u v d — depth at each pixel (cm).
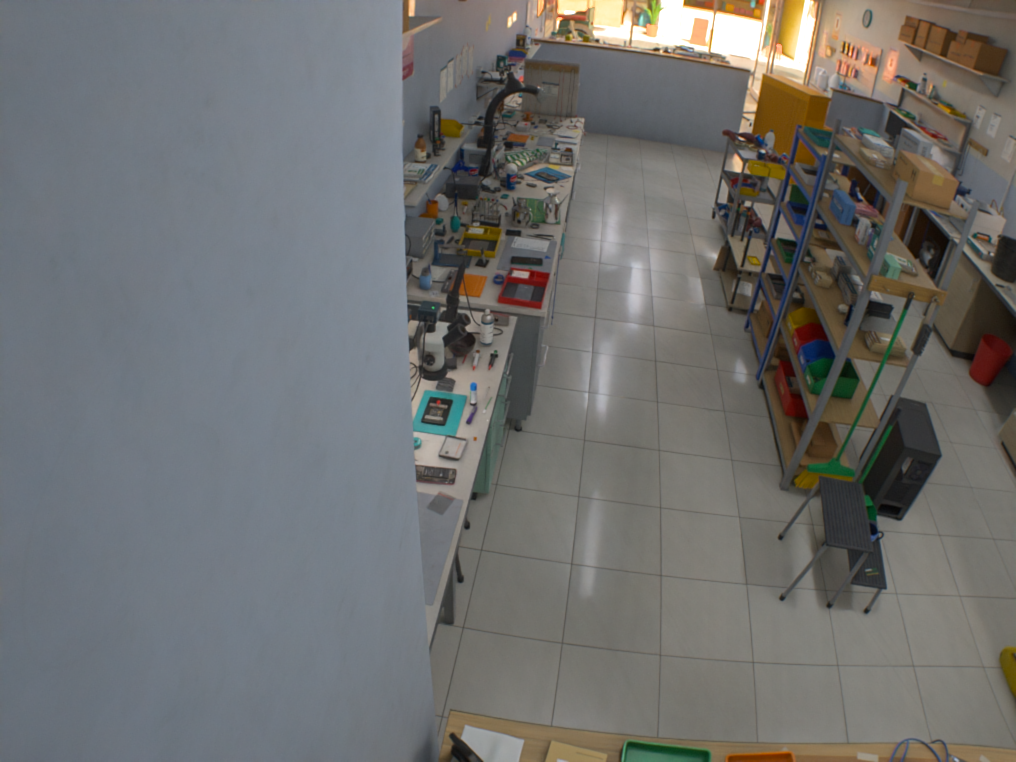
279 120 35.1
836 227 280.3
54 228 19.1
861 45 737.3
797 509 304.9
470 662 236.2
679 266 503.1
